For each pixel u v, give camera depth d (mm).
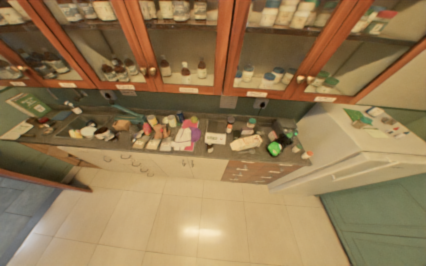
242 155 892
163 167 1244
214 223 1309
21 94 1031
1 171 761
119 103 1103
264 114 1079
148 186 1551
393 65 448
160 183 1582
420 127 948
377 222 908
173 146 921
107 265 1063
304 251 1168
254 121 1029
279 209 1414
